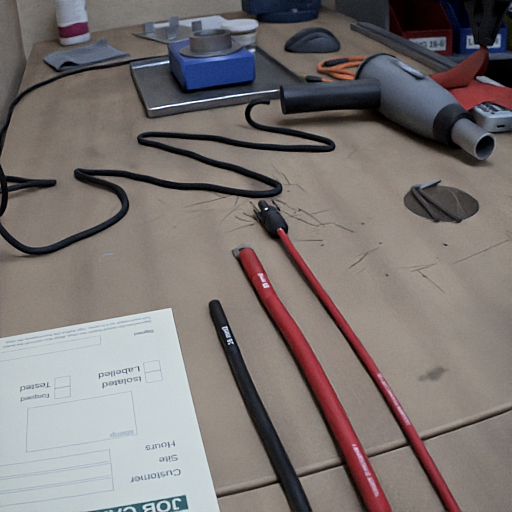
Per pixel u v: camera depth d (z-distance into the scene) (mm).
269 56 1076
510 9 1221
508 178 649
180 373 424
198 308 486
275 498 332
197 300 495
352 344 434
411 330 448
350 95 771
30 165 759
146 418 389
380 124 797
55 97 1008
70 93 1019
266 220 570
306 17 1389
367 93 771
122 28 1484
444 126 688
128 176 696
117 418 390
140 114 887
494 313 456
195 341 453
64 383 419
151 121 857
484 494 320
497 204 600
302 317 469
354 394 398
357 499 328
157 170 712
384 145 737
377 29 1238
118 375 425
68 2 1312
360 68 812
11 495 336
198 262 542
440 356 421
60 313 490
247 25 1181
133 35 1392
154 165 725
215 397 403
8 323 482
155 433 378
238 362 418
